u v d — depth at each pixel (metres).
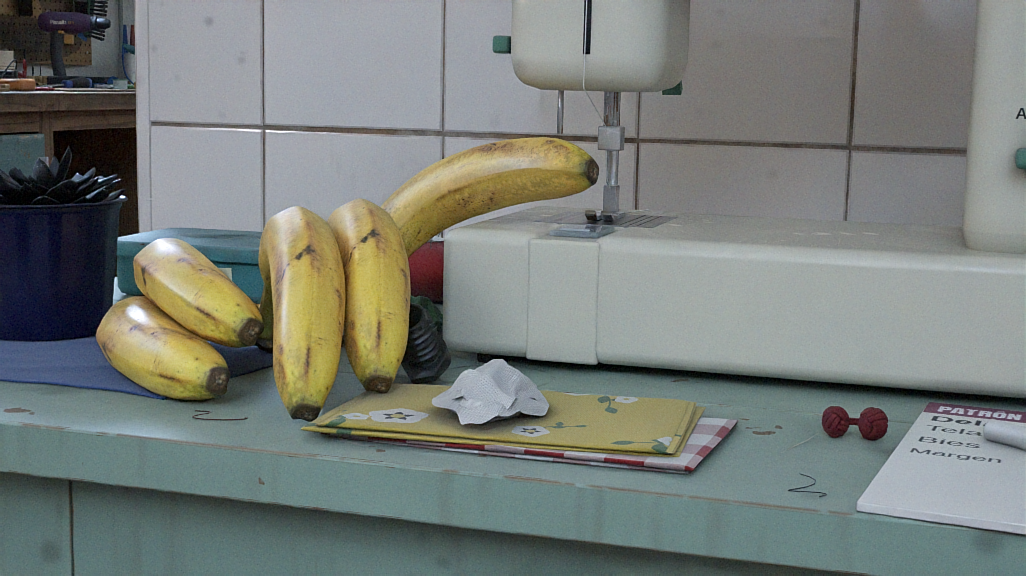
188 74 1.160
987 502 0.533
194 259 0.716
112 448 0.623
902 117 0.997
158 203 1.184
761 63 1.021
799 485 0.565
